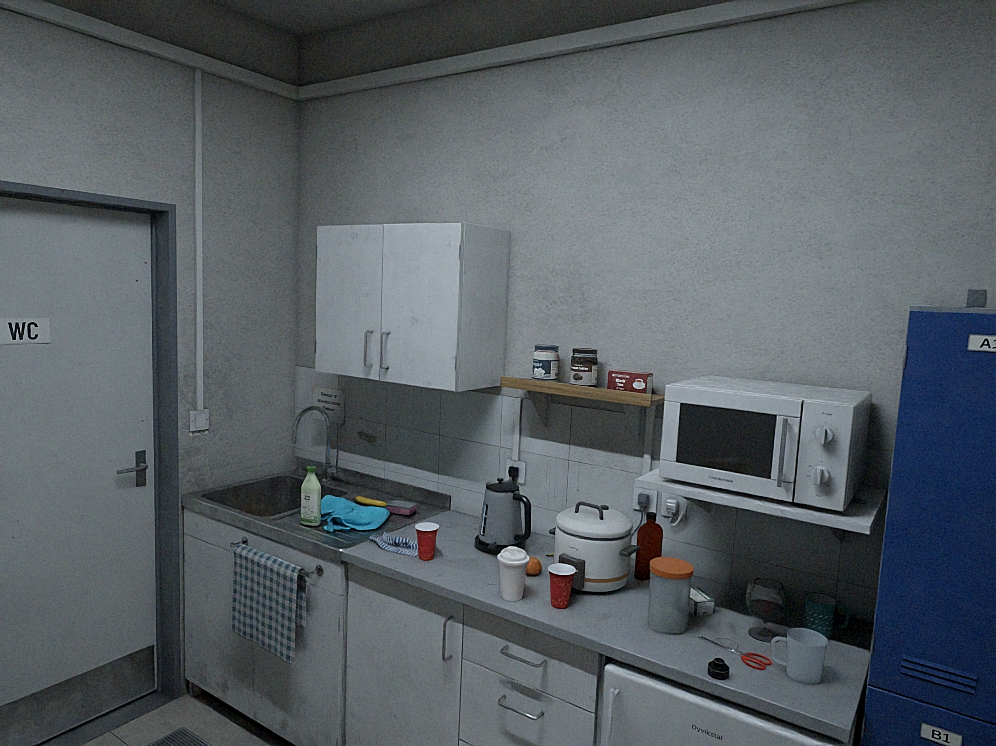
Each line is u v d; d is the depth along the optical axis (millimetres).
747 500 1742
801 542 2048
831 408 1628
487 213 2610
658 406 2279
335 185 3059
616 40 2235
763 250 2058
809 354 2006
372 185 2933
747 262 2086
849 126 1907
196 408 2879
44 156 2326
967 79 1750
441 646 2133
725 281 2127
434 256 2384
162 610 2941
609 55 2289
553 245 2459
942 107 1784
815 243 1976
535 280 2512
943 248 1804
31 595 2540
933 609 1484
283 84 3030
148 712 2843
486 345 2500
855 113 1896
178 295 2769
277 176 3099
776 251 2037
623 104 2274
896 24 1828
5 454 2424
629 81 2256
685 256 2192
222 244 2908
